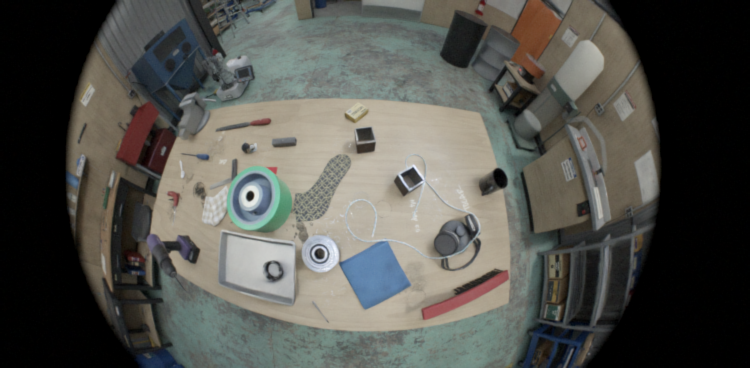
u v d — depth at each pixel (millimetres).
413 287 451
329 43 2526
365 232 522
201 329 782
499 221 529
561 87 893
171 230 461
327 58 2309
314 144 644
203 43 1944
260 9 3790
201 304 929
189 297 925
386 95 1976
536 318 844
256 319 984
